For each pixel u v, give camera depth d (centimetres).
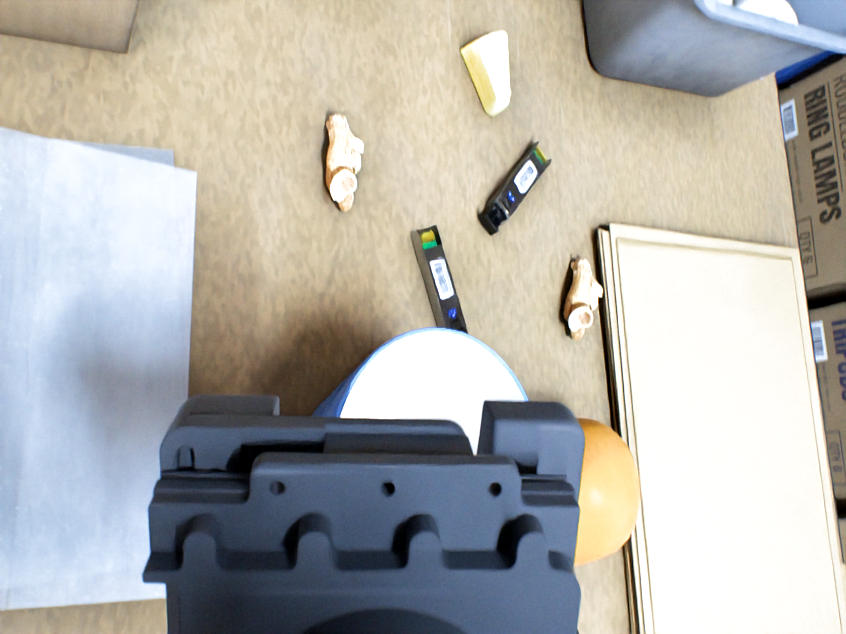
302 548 12.9
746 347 52.7
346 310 39.4
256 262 37.4
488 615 13.6
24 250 32.4
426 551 13.1
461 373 31.9
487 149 45.8
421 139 43.5
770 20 44.5
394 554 13.6
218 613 13.0
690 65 50.4
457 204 44.0
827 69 164.4
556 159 48.5
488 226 44.1
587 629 43.7
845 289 165.5
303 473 13.1
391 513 13.5
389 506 13.4
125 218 34.7
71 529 31.5
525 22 49.1
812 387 55.8
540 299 45.9
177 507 13.0
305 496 13.2
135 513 32.8
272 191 38.4
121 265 34.2
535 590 13.5
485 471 13.4
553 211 47.6
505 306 44.5
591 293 45.5
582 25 51.7
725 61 50.2
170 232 35.6
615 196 50.5
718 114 57.4
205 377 35.3
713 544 48.0
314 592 13.1
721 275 52.7
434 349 30.6
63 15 32.3
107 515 32.3
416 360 32.0
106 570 31.9
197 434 13.9
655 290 49.2
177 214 35.9
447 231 43.4
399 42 43.9
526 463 15.5
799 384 54.9
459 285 43.2
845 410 160.7
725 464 49.7
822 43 46.9
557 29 50.4
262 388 36.5
